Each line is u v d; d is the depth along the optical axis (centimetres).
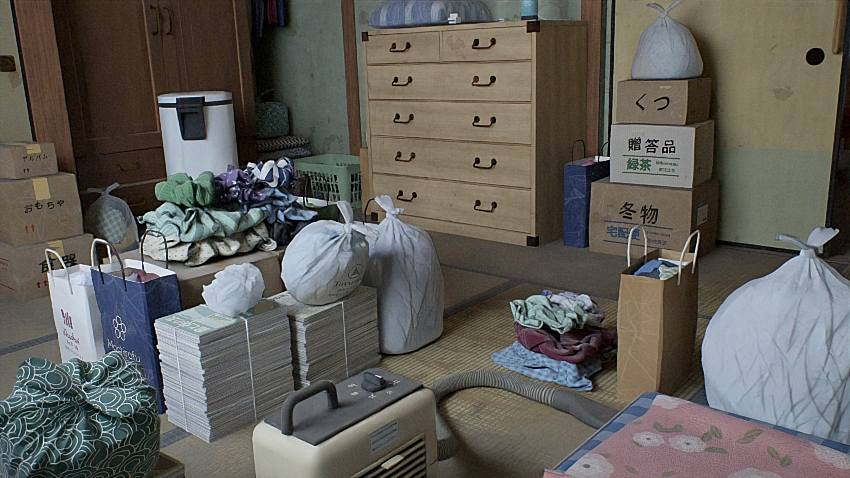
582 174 311.6
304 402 124.1
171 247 199.6
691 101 281.6
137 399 109.1
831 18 271.0
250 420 174.6
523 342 195.7
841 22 269.2
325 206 255.1
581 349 185.4
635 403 158.5
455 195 344.7
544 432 166.1
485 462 154.8
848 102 568.7
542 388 177.5
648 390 175.0
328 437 113.2
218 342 164.6
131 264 194.1
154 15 370.7
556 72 315.6
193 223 198.8
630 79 302.8
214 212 205.7
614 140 298.3
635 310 173.6
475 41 318.1
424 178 355.1
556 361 189.8
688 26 304.9
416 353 212.6
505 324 232.7
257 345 173.2
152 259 210.5
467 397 184.3
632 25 320.1
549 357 190.6
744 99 296.6
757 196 301.1
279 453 114.1
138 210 380.3
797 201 291.6
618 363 178.4
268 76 485.5
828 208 284.6
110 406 107.0
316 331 184.6
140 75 369.4
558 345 191.0
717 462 133.6
